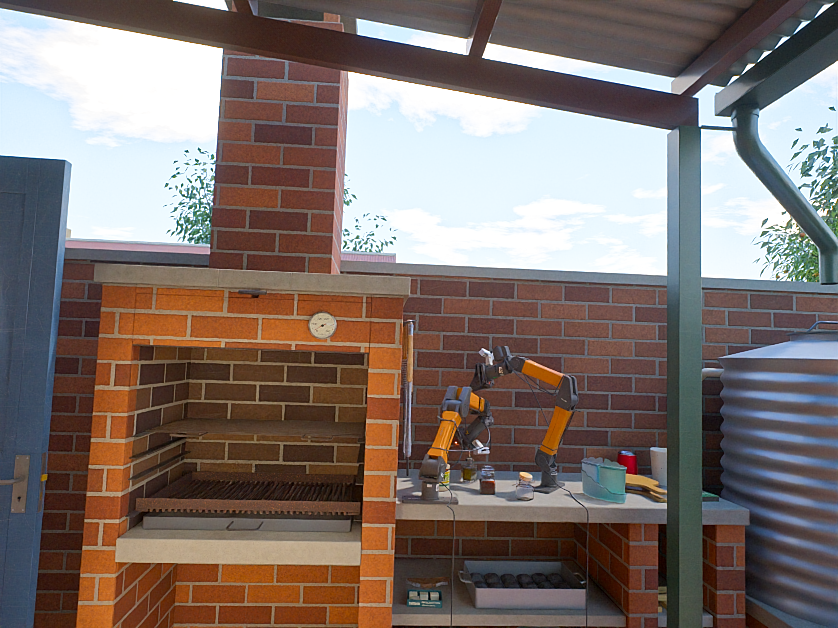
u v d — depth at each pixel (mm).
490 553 2539
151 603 2076
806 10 1508
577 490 2225
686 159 1818
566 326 2639
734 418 2241
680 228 1800
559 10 1655
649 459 2619
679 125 1825
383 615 1814
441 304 2607
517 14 1703
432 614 1971
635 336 2657
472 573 2257
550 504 1989
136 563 1928
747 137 1817
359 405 2435
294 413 2414
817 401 1940
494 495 2093
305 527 1895
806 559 1941
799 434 1985
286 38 1779
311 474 2355
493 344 2609
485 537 2543
